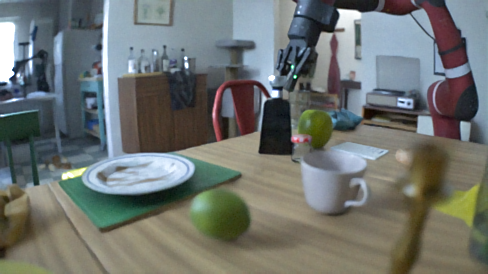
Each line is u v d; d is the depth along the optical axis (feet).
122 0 7.928
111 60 8.092
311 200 1.254
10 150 1.957
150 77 7.840
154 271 0.859
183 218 1.240
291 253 0.975
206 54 10.842
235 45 10.208
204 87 9.368
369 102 7.055
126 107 8.095
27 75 13.327
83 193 1.381
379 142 2.509
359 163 1.310
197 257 0.957
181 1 9.574
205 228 0.998
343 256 0.927
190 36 10.153
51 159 9.013
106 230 1.085
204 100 9.449
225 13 11.205
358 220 1.173
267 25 10.467
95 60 12.913
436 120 3.143
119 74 8.381
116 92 8.405
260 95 11.261
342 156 1.404
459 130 2.971
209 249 1.010
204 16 10.457
